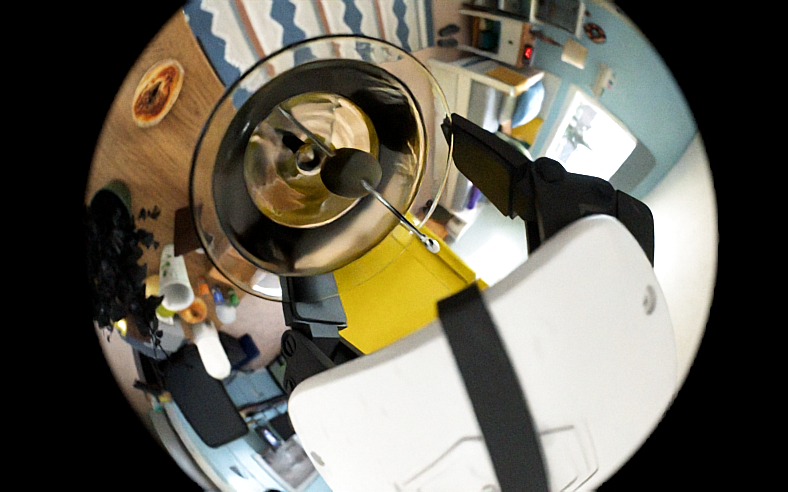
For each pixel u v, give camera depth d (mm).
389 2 578
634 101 482
